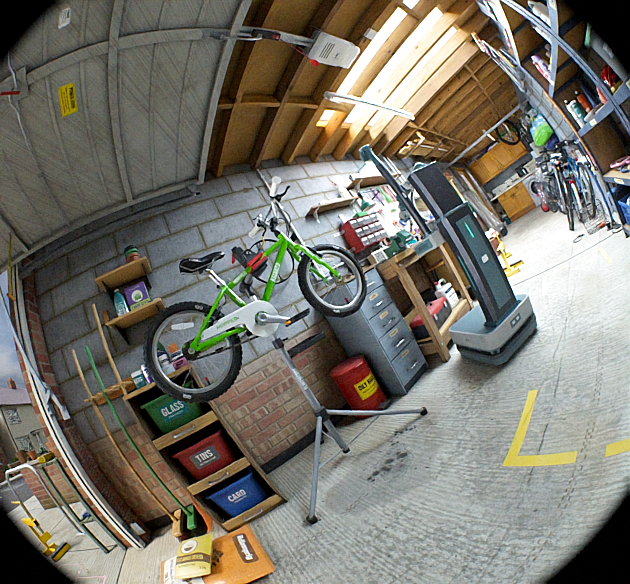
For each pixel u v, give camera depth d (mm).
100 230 1172
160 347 1339
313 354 1784
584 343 576
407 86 1975
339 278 1157
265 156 2287
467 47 1355
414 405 1302
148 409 883
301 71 1272
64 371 933
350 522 626
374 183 2860
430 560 284
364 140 2805
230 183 2012
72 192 861
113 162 942
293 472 1213
